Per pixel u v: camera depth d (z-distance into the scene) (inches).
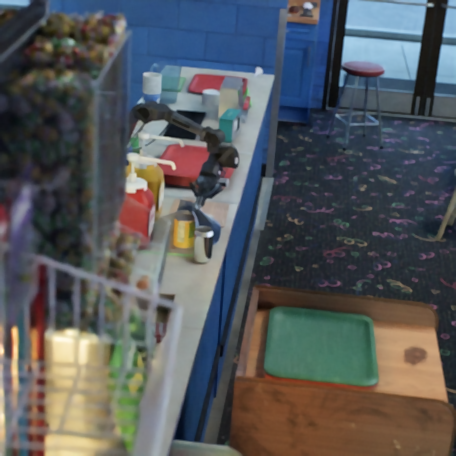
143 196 130.19
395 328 115.75
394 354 109.99
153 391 39.32
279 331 112.35
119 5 266.39
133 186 129.80
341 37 342.85
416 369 107.25
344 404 97.59
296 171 287.14
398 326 116.27
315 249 235.31
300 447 100.06
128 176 139.01
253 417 99.31
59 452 89.76
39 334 49.74
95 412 90.69
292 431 99.44
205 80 219.59
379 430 98.29
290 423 99.10
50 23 57.05
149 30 268.10
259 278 218.28
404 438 98.33
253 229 231.82
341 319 115.46
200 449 94.43
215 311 149.68
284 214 254.97
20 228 36.20
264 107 202.72
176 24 266.67
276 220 250.75
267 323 114.74
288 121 334.68
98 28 55.32
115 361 84.31
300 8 334.81
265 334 112.24
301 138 317.61
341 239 242.10
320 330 113.24
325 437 99.28
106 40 55.88
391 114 350.99
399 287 218.90
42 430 38.99
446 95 347.65
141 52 270.66
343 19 340.43
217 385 165.35
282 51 266.27
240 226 182.15
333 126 332.80
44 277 49.89
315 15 324.44
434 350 111.47
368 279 221.68
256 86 218.29
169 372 37.34
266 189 271.37
